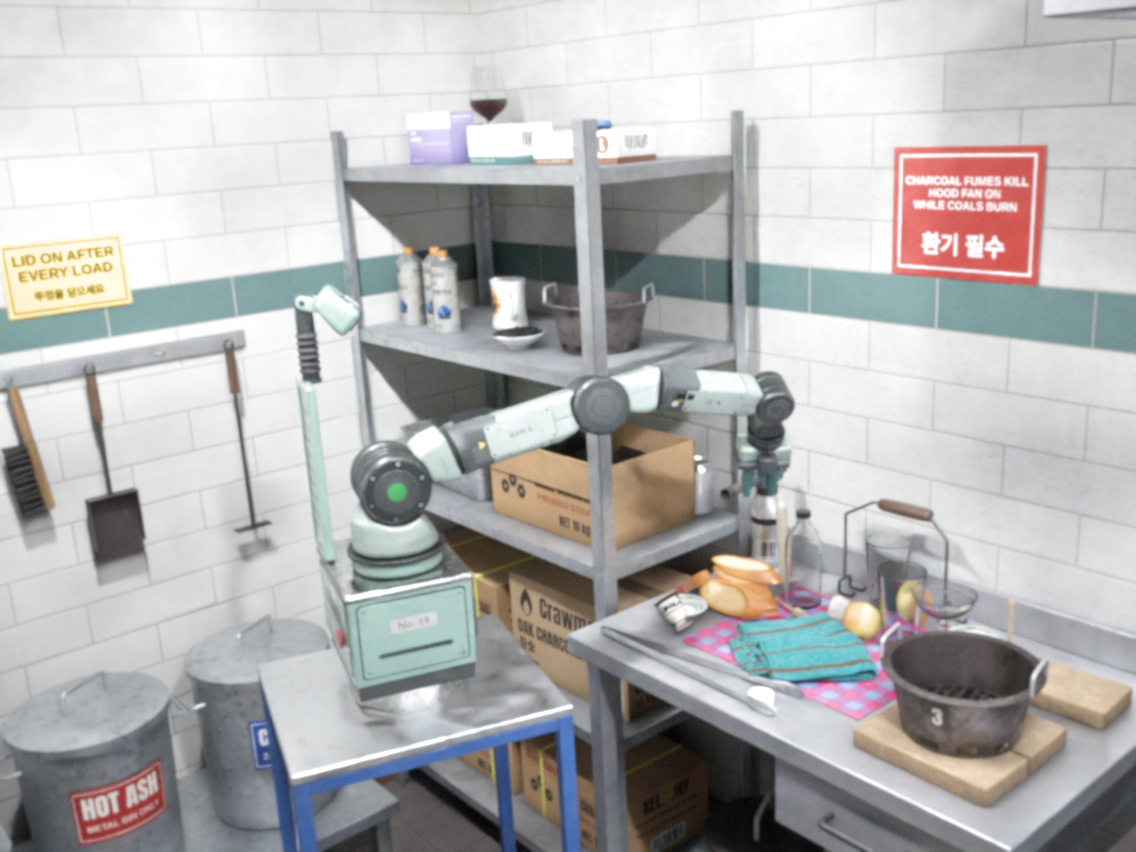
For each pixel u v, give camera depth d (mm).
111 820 2271
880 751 1722
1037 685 1642
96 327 2494
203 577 2759
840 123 2202
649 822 2603
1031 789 1633
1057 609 2035
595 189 2092
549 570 2689
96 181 2442
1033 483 2047
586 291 2137
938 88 2027
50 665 2555
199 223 2603
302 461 2880
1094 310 1894
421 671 1819
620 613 2276
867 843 1733
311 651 2544
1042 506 2042
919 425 2208
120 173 2471
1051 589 2063
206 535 2745
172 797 2404
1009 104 1933
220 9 2551
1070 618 2005
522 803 2886
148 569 2665
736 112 2300
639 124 2624
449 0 2928
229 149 2619
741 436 2070
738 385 1948
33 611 2510
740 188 2347
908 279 2158
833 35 2172
